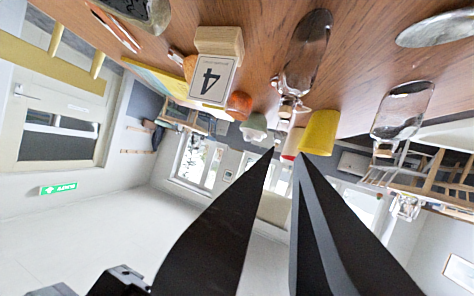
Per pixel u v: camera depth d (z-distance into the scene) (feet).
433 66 0.375
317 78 0.561
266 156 0.208
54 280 3.330
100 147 6.524
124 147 7.486
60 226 4.754
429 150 5.082
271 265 6.004
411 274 6.222
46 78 4.425
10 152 4.190
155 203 7.976
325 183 0.165
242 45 0.487
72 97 5.106
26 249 3.780
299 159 0.222
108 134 6.684
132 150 7.969
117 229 5.365
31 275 3.291
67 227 4.798
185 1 0.411
